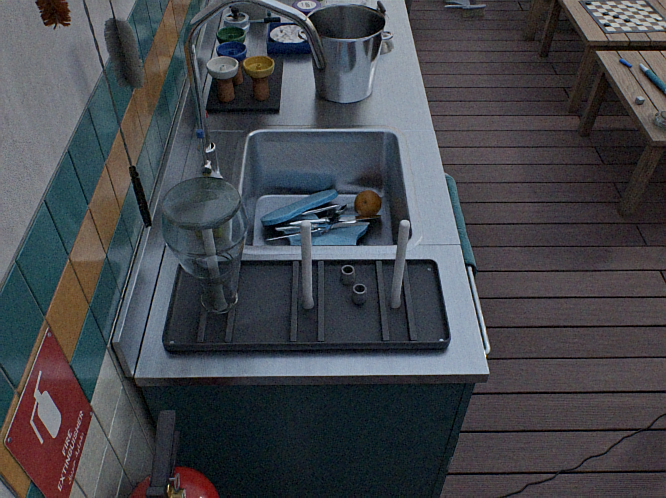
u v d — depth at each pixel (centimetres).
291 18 110.8
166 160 127.9
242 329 109.3
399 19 196.7
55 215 76.6
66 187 79.9
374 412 114.5
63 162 79.0
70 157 81.7
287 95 164.4
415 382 105.6
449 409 114.2
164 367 104.3
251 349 106.3
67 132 81.5
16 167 67.8
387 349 107.4
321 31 162.6
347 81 156.3
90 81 89.8
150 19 120.1
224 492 138.4
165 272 119.4
